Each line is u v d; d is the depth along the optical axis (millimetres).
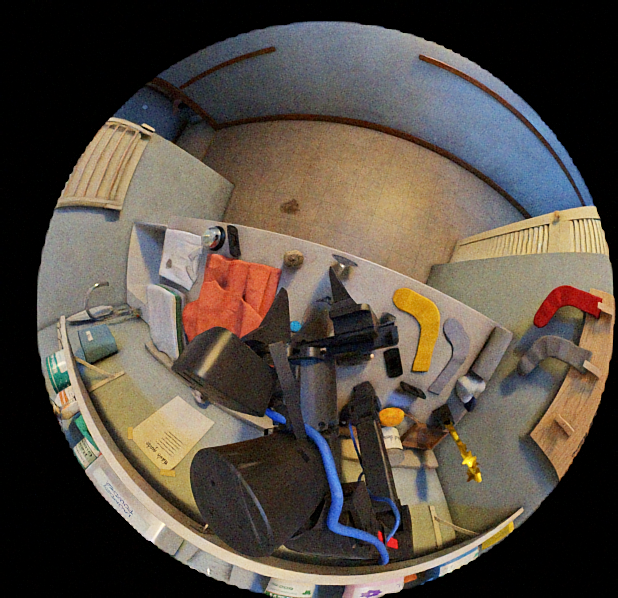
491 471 194
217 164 1197
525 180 483
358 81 456
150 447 200
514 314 363
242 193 1244
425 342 400
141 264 683
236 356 63
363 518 57
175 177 650
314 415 100
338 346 133
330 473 63
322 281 412
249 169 1182
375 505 162
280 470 52
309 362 118
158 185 565
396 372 427
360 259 388
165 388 404
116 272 519
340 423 446
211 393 61
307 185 1165
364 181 1096
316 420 98
